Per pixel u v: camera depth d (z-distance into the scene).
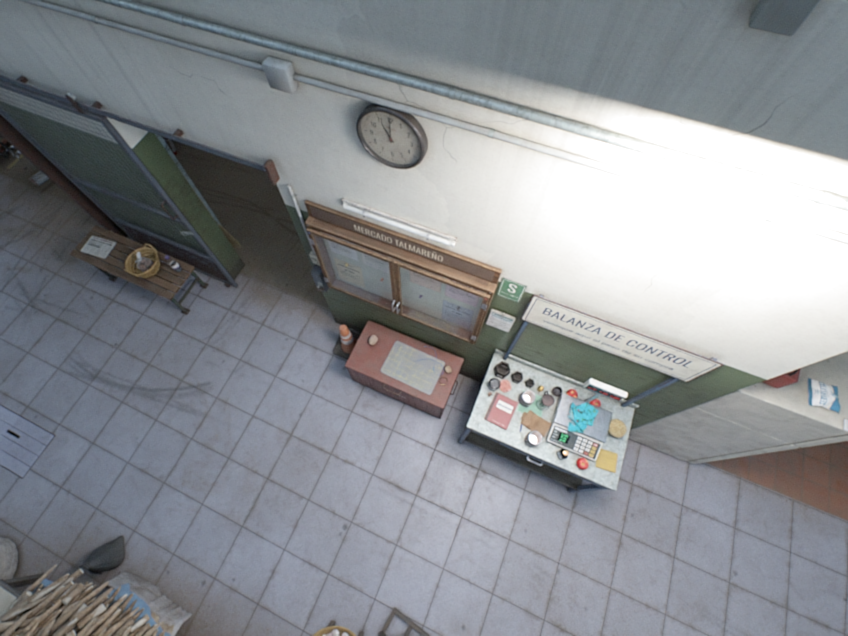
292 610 3.205
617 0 1.014
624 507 3.457
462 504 3.495
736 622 3.117
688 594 3.196
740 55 1.006
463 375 3.960
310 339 4.148
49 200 4.977
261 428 3.793
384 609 3.196
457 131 1.557
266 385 3.961
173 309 4.321
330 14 1.361
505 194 1.731
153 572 3.330
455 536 3.396
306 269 4.486
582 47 1.135
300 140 1.985
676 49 1.049
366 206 2.226
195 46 1.713
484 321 2.810
